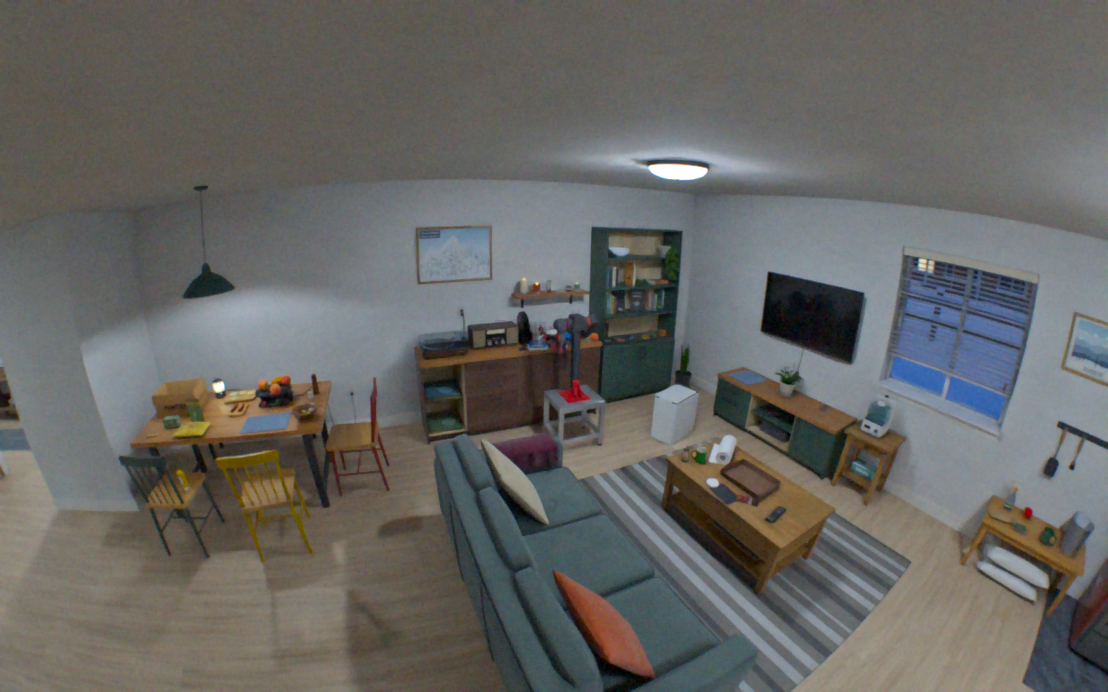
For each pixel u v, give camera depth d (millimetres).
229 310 3027
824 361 3379
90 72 317
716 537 2383
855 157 1334
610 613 1268
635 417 4321
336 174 2582
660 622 1492
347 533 2432
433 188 3574
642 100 1055
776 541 1874
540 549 1942
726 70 741
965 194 1404
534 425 4134
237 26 415
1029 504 1464
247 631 1465
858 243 2921
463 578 1996
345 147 1636
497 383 3792
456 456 2187
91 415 1742
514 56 750
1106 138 258
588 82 923
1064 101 274
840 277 3141
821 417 3109
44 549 1153
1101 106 199
